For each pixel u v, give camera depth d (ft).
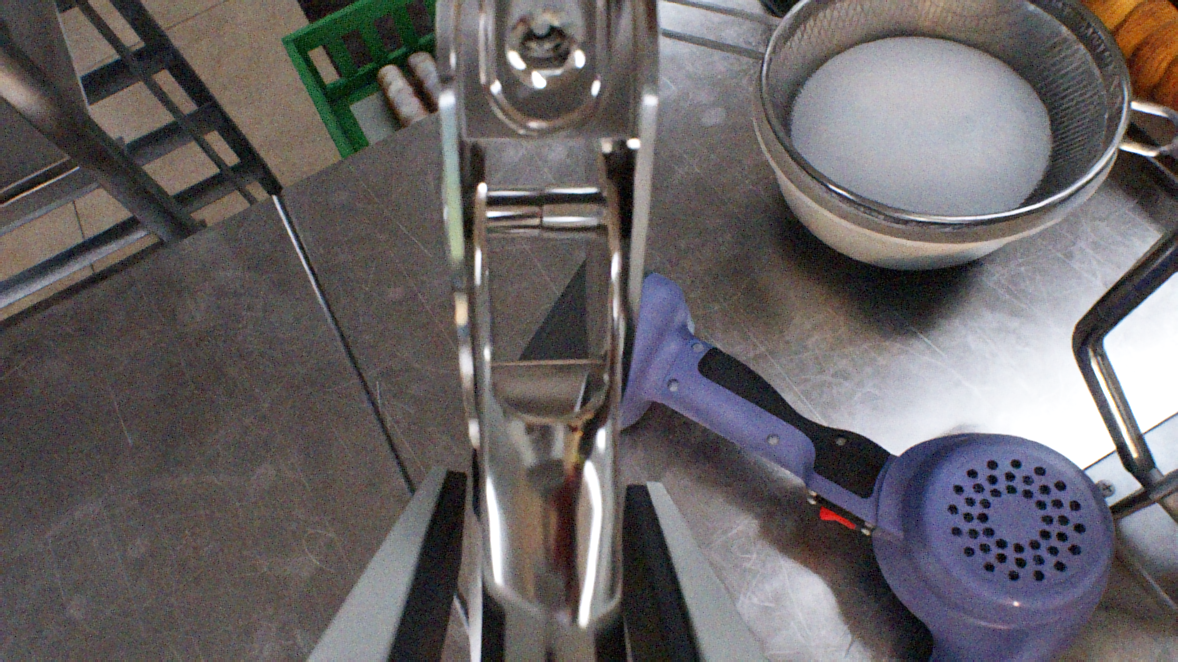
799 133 1.372
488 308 0.169
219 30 6.094
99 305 1.652
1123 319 1.002
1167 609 1.135
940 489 0.982
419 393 1.463
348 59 3.590
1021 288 1.387
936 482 0.987
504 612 0.174
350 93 3.734
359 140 3.596
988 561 0.940
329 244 1.637
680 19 1.766
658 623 0.186
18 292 3.735
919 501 0.994
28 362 1.616
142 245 5.292
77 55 6.200
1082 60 1.268
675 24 1.762
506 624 0.174
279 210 1.697
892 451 1.299
